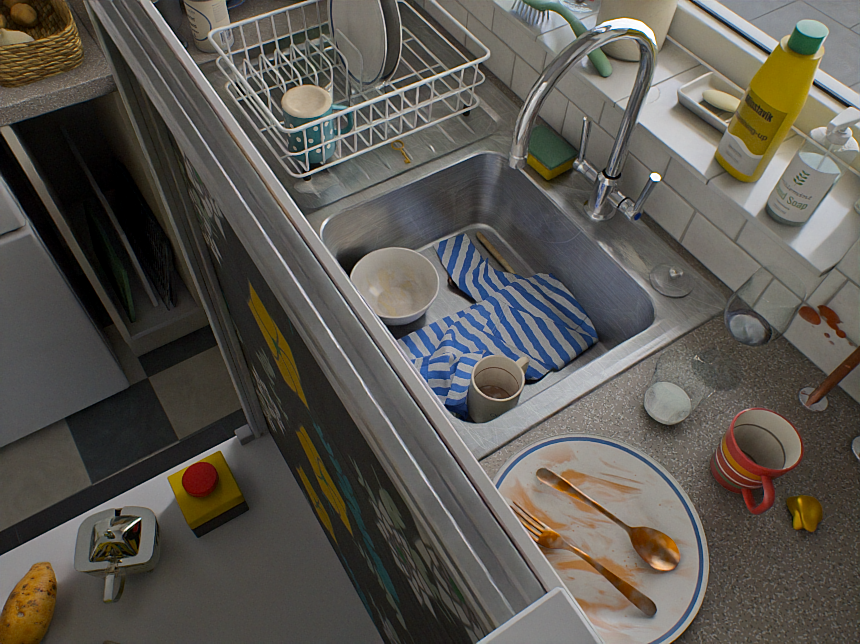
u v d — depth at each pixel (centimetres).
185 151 35.0
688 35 116.1
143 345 200.0
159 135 52.2
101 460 184.4
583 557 80.5
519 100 132.8
